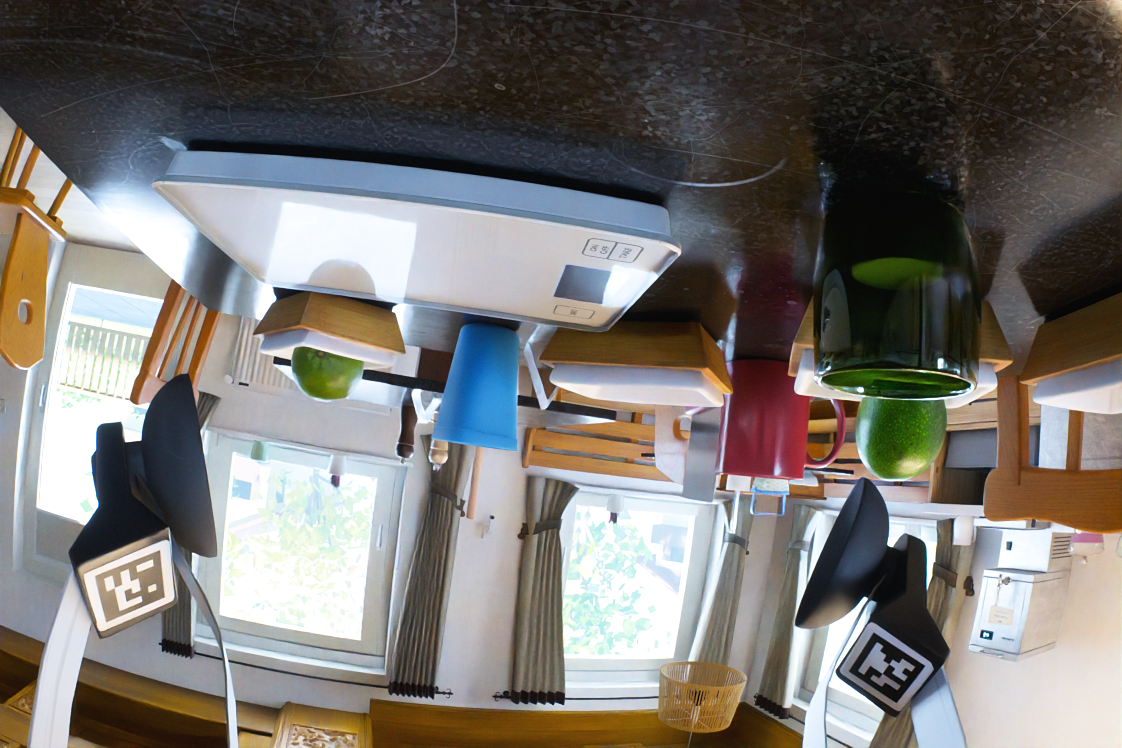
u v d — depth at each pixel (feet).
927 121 0.512
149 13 0.460
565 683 11.530
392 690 10.608
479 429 1.667
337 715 10.341
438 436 1.715
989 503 2.417
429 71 0.585
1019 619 5.772
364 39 0.531
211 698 9.731
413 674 10.871
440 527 11.420
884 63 0.449
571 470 12.353
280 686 10.366
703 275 1.108
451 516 11.518
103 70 0.552
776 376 1.697
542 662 11.561
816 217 0.790
